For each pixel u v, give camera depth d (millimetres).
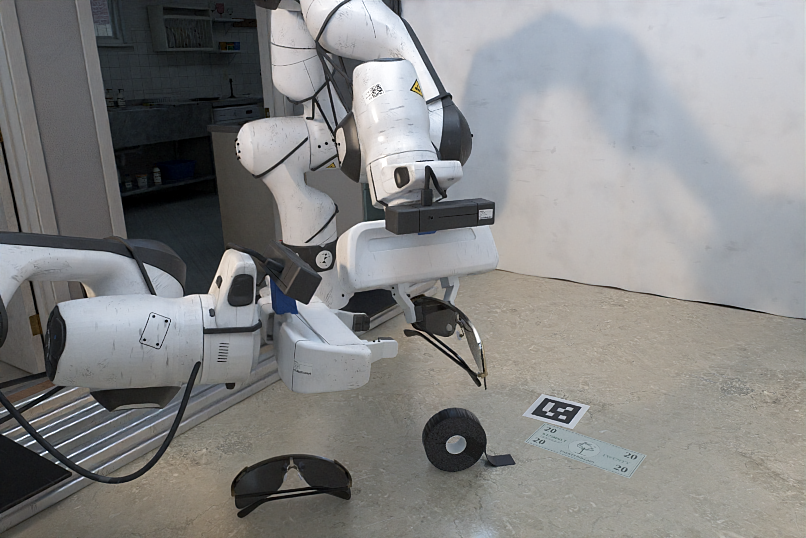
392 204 794
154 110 6115
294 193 1303
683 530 795
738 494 856
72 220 2789
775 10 1292
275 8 1094
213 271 4361
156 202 6588
